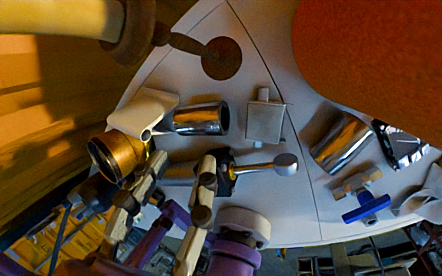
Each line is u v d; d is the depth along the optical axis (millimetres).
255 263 196
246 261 200
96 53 170
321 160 131
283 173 150
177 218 213
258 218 253
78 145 440
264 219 265
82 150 564
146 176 83
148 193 84
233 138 201
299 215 236
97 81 274
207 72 160
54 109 208
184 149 246
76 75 175
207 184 81
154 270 4623
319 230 241
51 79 135
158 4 184
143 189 78
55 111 213
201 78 172
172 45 70
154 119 161
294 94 144
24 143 165
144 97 200
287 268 2521
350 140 106
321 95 133
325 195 194
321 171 178
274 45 125
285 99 151
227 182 176
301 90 139
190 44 80
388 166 132
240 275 173
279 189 220
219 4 118
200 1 120
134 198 74
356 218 121
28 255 573
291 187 209
